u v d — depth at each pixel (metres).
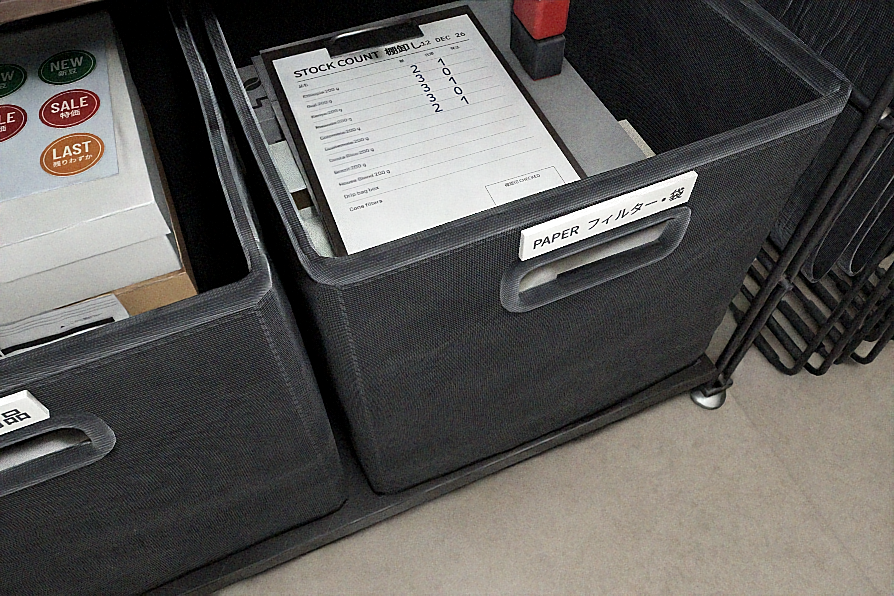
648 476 0.537
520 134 0.452
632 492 0.530
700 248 0.365
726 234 0.366
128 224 0.372
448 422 0.402
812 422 0.561
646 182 0.302
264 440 0.346
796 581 0.492
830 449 0.548
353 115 0.464
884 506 0.522
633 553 0.504
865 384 0.580
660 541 0.509
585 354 0.406
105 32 0.451
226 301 0.257
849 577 0.494
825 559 0.501
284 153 0.475
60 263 0.374
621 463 0.543
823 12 0.360
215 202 0.614
